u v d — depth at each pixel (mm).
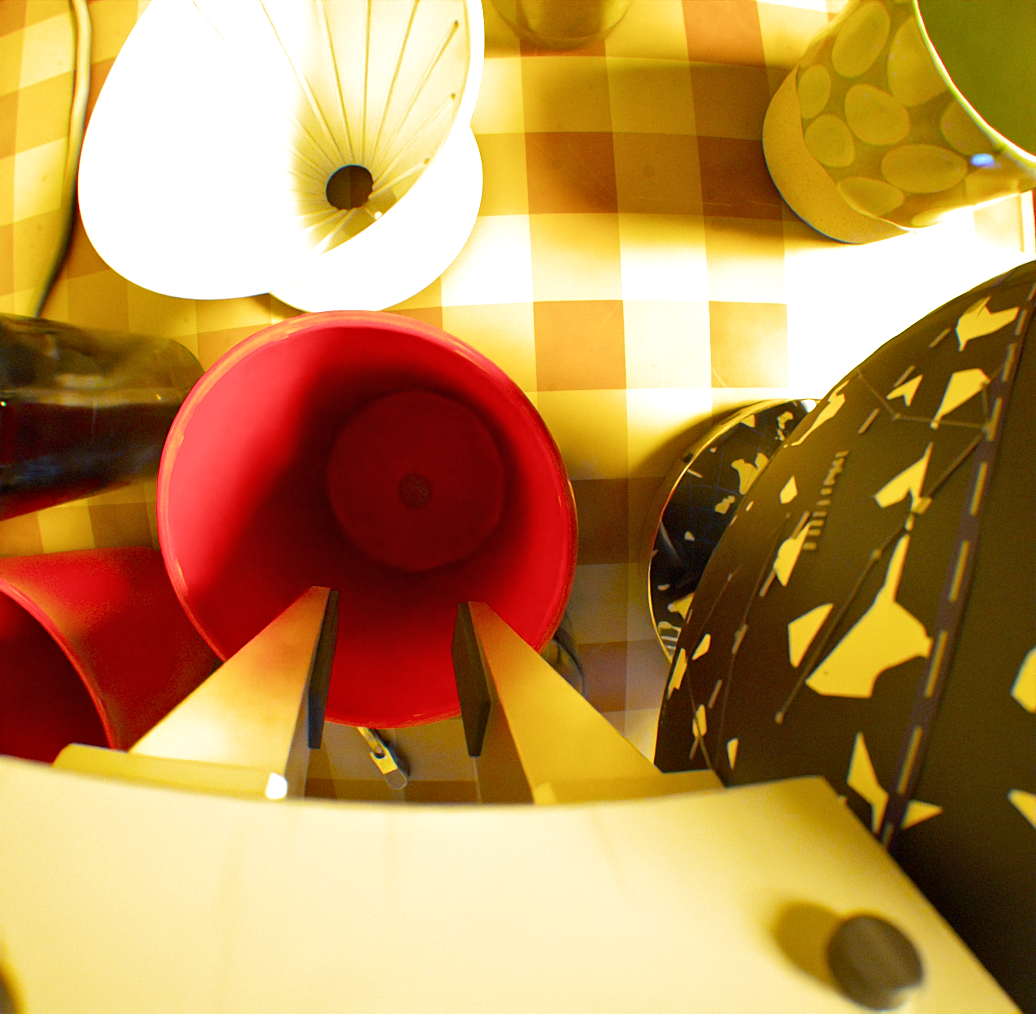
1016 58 124
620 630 234
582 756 66
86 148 113
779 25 184
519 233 203
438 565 219
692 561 210
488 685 86
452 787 249
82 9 172
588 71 190
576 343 212
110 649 148
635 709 241
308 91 155
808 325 210
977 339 53
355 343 131
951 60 145
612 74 190
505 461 209
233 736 57
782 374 214
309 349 130
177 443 123
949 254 203
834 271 205
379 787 249
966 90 149
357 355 144
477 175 188
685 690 80
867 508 54
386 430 210
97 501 222
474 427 210
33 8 174
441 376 160
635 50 188
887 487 53
